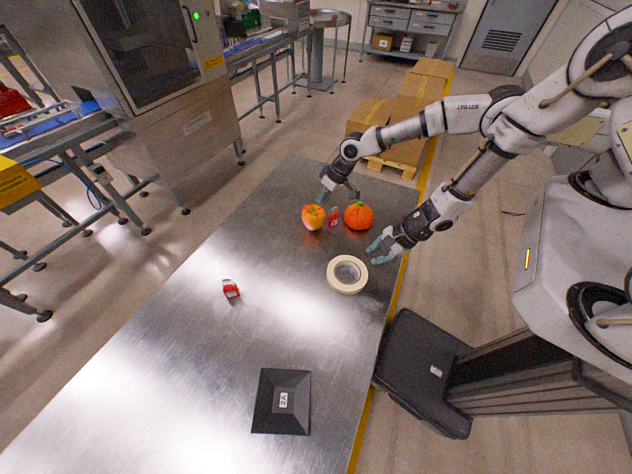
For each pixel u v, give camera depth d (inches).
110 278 64.09
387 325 58.37
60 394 20.78
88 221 62.65
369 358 23.33
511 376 28.66
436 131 20.01
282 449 18.97
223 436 19.35
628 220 18.14
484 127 18.46
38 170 91.85
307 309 26.25
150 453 18.59
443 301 62.79
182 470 18.05
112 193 60.79
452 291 64.71
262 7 102.71
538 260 16.14
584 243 16.56
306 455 18.79
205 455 18.61
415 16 157.93
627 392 19.33
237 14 86.76
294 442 19.25
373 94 148.36
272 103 135.81
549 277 14.74
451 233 77.87
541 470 42.85
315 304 26.64
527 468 42.96
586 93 10.95
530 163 105.10
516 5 152.63
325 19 128.03
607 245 16.51
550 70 134.92
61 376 49.68
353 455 43.35
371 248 25.47
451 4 149.03
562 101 11.84
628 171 10.48
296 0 97.78
